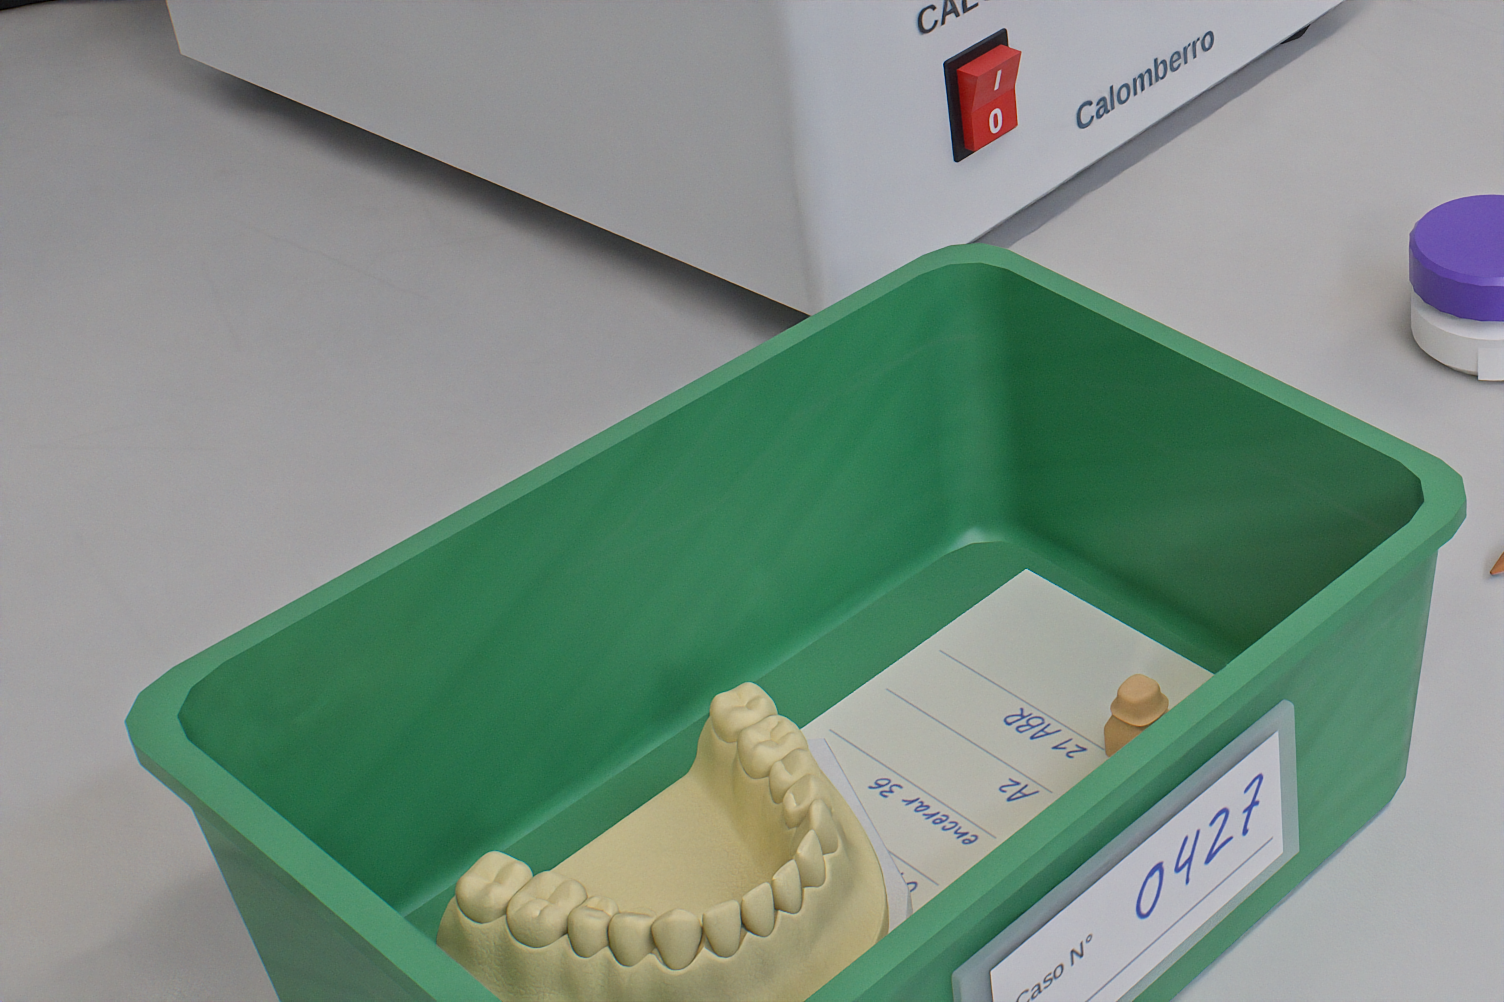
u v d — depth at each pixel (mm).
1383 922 447
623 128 601
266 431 582
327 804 438
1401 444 458
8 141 701
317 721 432
